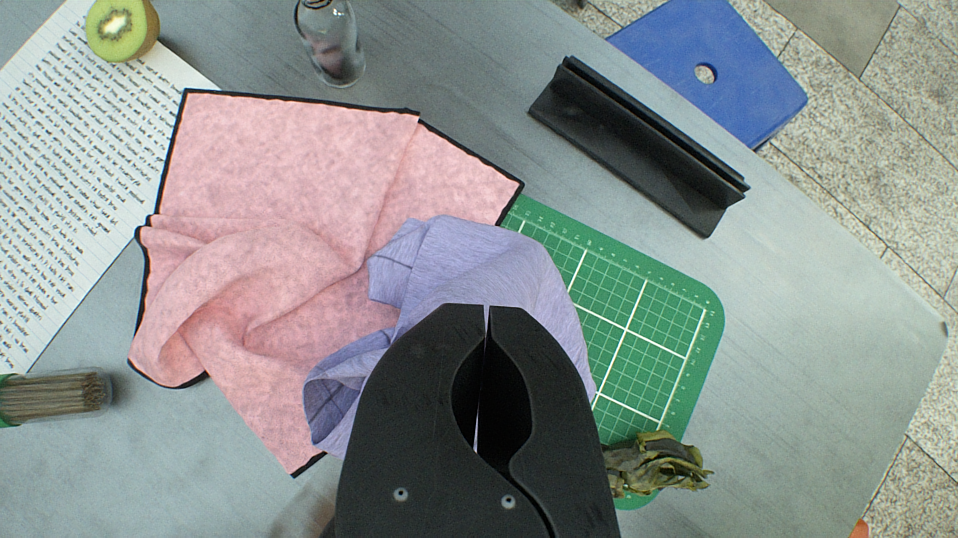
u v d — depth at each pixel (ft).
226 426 1.093
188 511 1.059
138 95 1.192
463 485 0.363
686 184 1.223
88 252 1.126
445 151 1.207
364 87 1.231
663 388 1.153
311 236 1.087
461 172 1.192
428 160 1.202
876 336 1.218
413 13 1.271
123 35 1.106
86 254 1.125
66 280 1.113
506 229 1.133
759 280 1.219
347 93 1.227
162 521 1.051
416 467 0.373
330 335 1.126
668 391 1.153
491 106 1.243
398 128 1.186
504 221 1.189
